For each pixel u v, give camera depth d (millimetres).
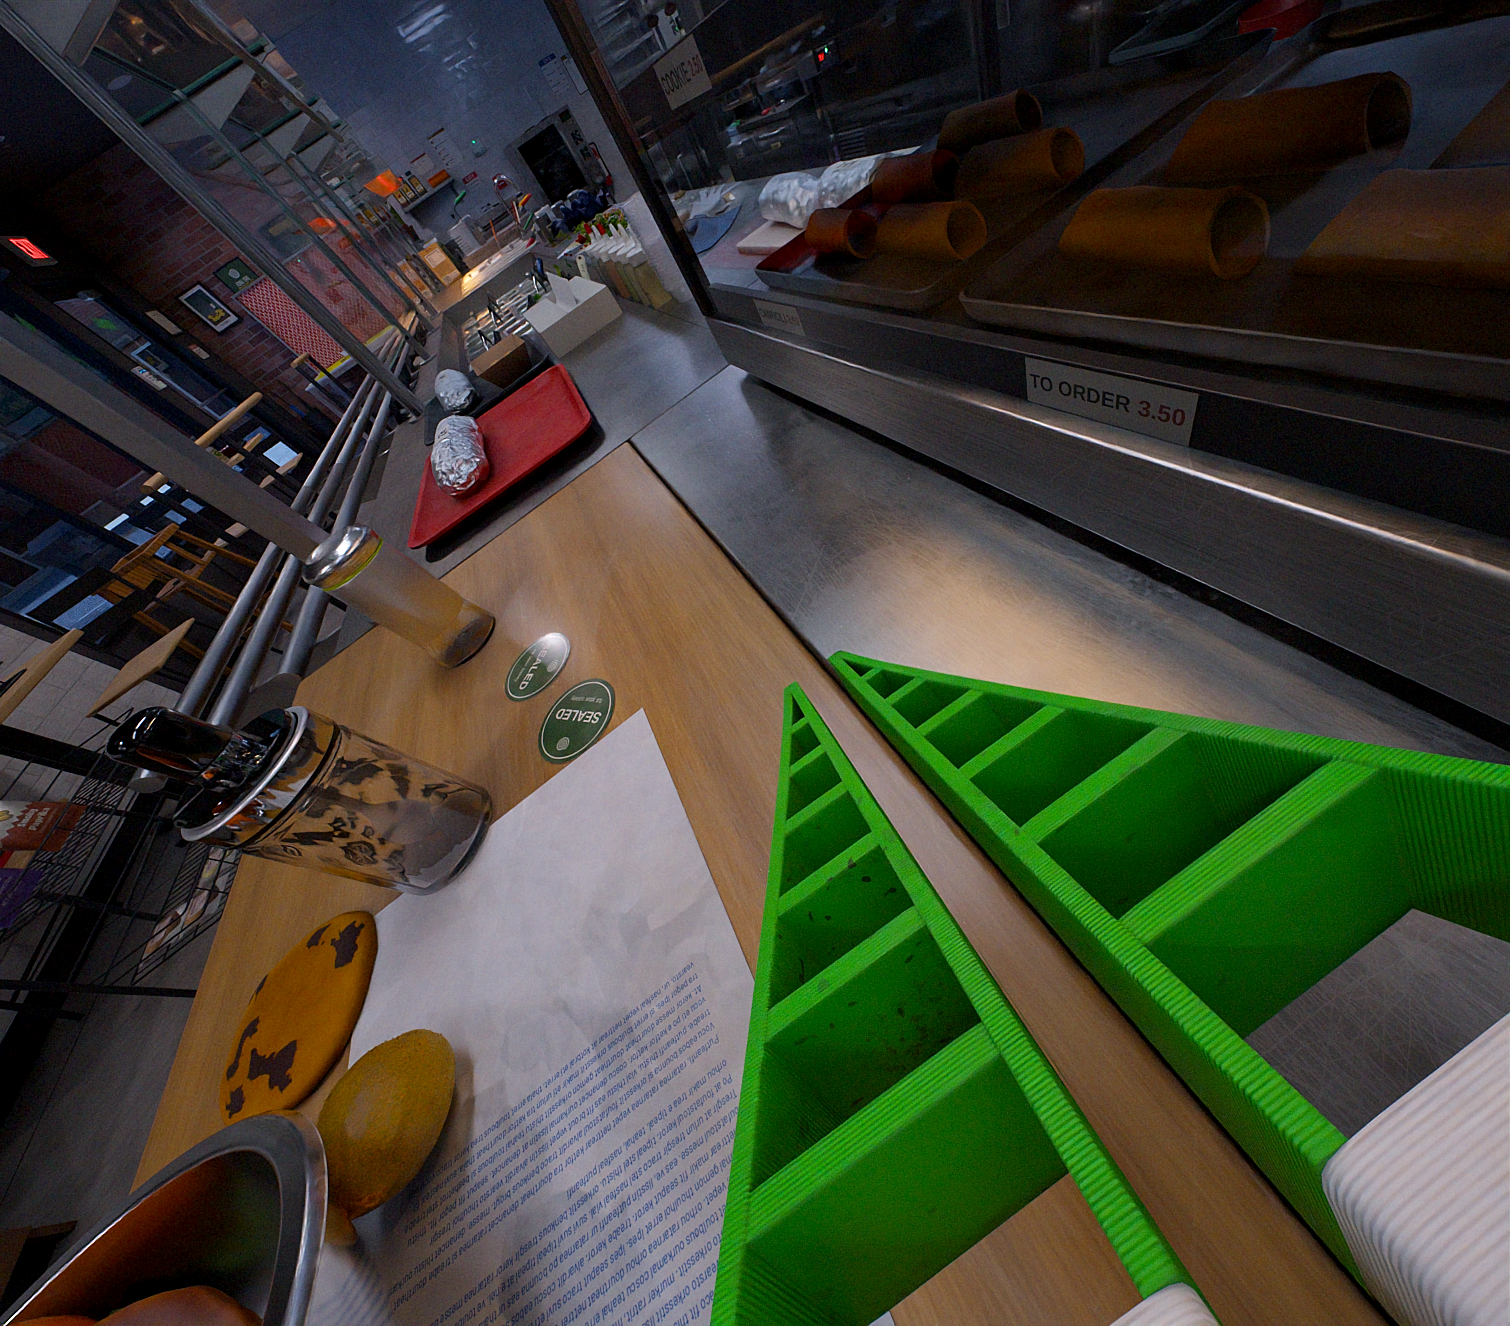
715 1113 183
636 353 782
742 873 231
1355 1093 131
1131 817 59
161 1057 1491
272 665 3011
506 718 372
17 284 3861
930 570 291
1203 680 201
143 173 4769
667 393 627
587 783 301
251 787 222
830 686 272
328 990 273
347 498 923
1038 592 254
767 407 495
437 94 5339
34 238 4346
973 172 384
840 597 307
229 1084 263
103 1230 175
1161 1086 145
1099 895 61
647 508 473
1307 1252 121
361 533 372
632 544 445
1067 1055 156
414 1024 253
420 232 5817
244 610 796
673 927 229
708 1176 173
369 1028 263
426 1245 195
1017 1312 132
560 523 532
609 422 651
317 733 245
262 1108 250
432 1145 201
